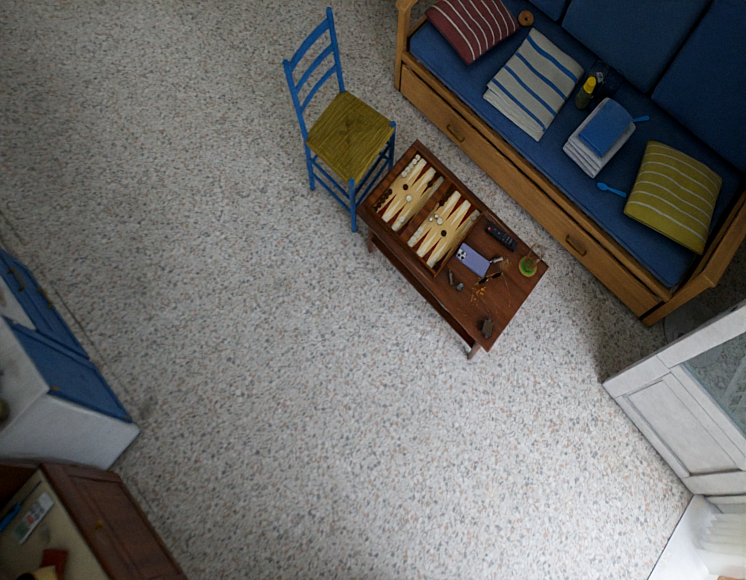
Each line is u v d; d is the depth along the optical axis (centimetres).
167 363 271.9
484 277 236.1
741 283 284.4
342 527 247.0
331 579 240.2
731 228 229.6
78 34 340.0
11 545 178.5
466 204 251.9
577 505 249.6
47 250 292.2
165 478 254.2
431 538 245.4
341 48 335.5
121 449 254.9
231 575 240.9
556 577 240.0
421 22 299.5
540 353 272.8
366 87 325.9
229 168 308.2
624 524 246.9
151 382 268.9
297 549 244.2
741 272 286.4
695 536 244.7
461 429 260.9
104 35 339.6
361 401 265.4
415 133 315.2
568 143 257.5
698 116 254.5
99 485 218.0
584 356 272.2
